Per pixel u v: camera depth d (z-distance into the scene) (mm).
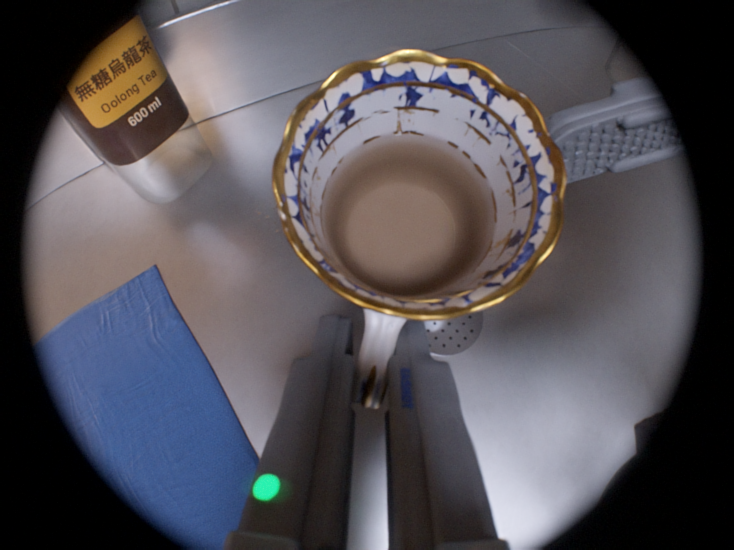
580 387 155
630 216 207
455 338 168
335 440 59
